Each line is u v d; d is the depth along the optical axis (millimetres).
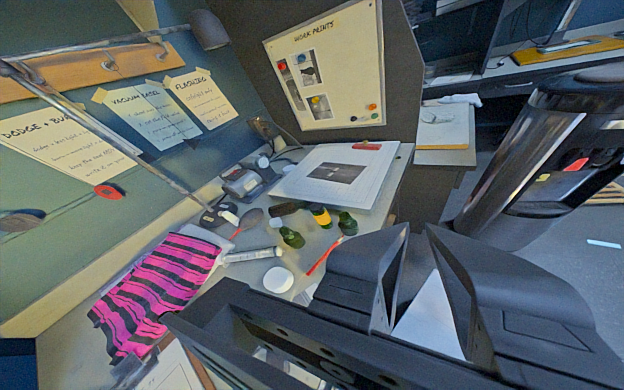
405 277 1024
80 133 419
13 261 380
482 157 1650
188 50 558
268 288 335
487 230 883
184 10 532
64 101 370
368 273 62
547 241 983
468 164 669
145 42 479
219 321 62
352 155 637
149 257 473
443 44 1524
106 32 423
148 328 332
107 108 446
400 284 1002
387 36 462
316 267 362
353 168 568
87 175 440
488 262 57
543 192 684
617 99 390
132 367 297
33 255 399
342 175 552
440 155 756
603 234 942
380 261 63
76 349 362
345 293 59
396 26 441
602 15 1135
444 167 709
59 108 323
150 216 558
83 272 452
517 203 755
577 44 1084
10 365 374
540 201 717
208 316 61
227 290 72
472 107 1034
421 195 892
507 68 1151
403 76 519
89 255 468
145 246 546
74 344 371
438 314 378
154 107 487
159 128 535
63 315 438
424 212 993
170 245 493
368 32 468
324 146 761
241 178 598
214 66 627
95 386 301
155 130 529
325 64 574
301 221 485
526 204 724
